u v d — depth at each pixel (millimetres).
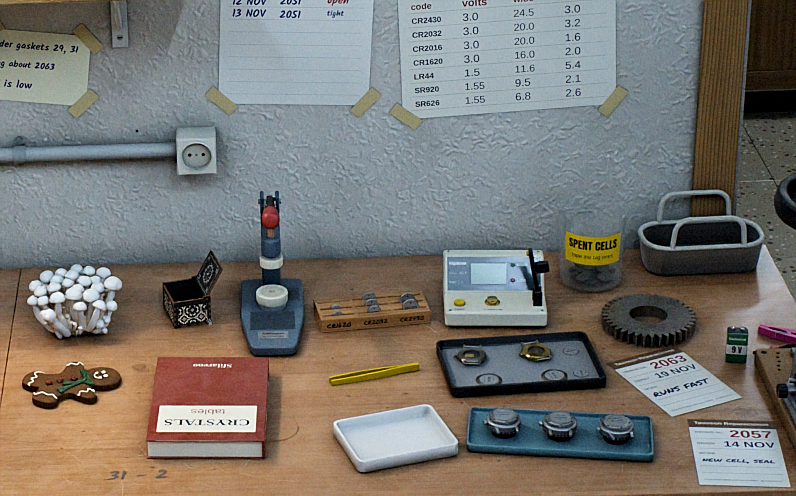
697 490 2606
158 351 2961
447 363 2891
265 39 3060
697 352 2898
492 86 3083
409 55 3066
